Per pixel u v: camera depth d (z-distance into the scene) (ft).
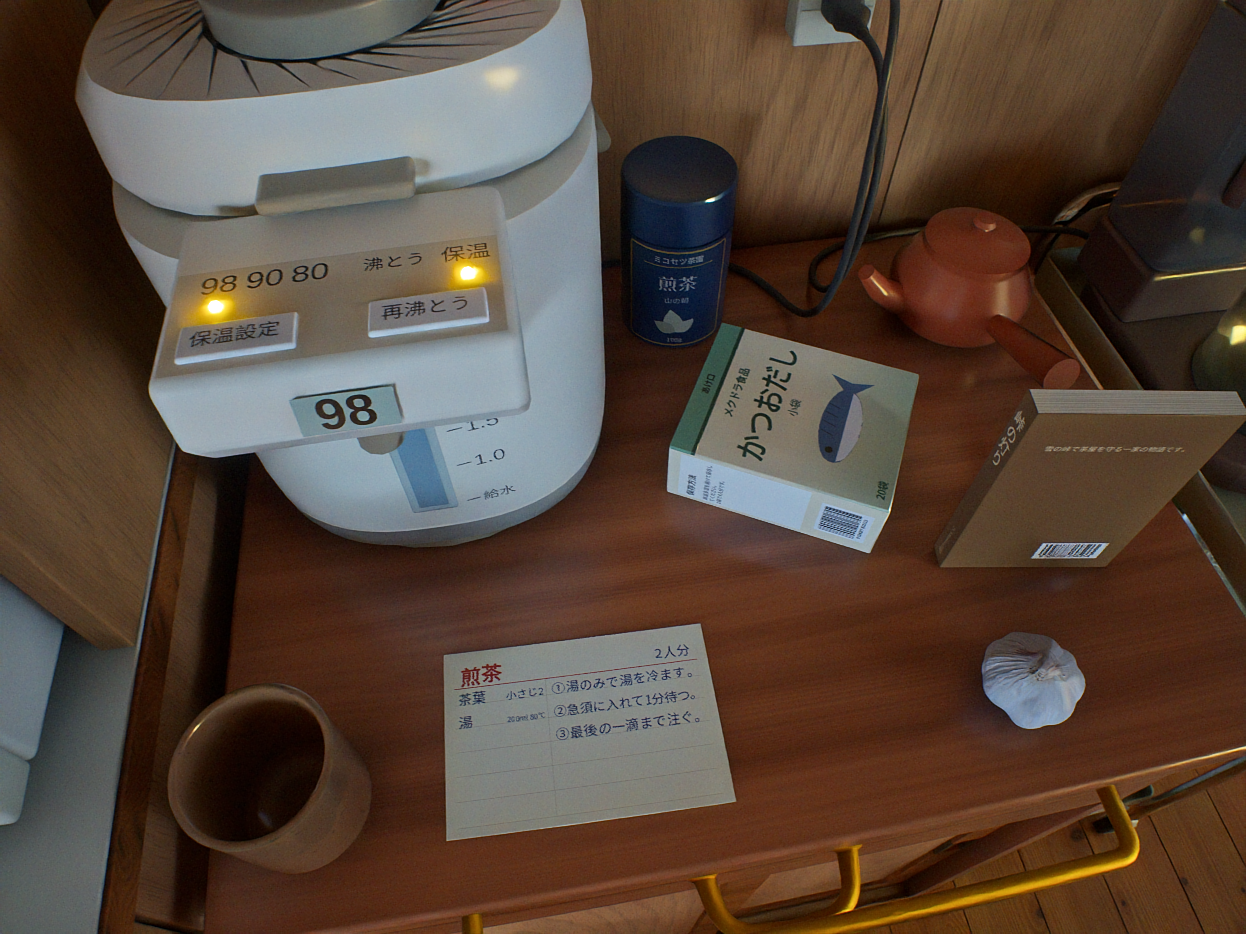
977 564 1.585
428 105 0.976
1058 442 1.259
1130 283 1.979
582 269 1.246
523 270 1.122
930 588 1.573
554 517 1.680
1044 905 3.522
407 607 1.564
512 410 0.954
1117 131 2.094
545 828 1.327
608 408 1.848
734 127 1.910
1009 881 1.287
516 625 1.540
